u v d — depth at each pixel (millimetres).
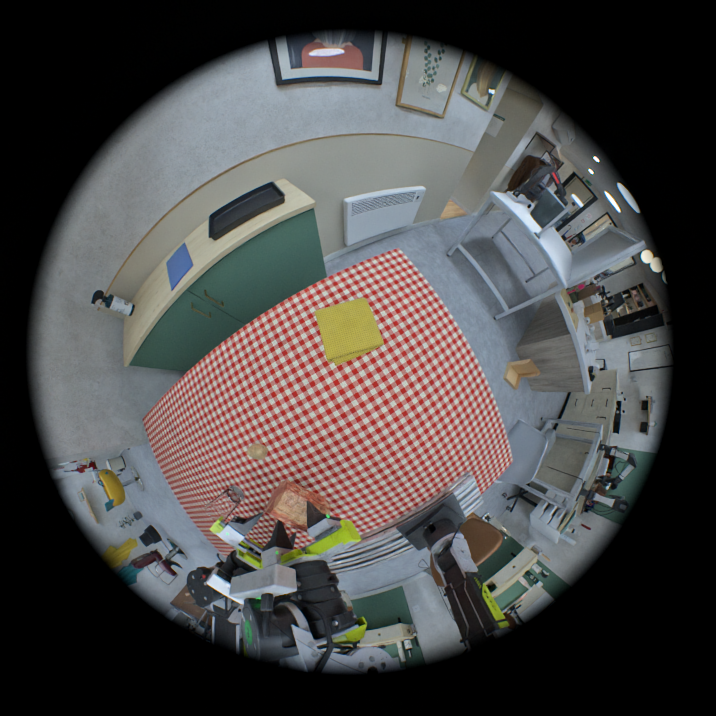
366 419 362
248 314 807
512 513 786
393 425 360
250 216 411
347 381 377
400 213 1066
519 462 453
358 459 345
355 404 368
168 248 400
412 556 836
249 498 309
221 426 347
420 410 367
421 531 247
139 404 380
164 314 392
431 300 417
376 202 862
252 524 154
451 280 1355
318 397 369
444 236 1472
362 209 881
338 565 233
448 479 331
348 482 332
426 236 1454
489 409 366
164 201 218
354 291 416
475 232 1538
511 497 841
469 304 1316
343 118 270
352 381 377
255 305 784
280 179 494
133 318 357
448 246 1442
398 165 643
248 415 356
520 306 944
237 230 416
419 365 386
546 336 867
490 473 327
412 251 1401
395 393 374
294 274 766
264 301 806
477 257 1441
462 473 332
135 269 309
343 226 1054
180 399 352
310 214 487
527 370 1058
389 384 377
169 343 511
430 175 778
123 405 282
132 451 869
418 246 1418
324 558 100
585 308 568
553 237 564
